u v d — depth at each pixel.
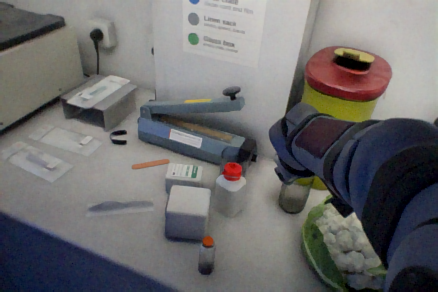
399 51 0.839
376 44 0.850
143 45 1.110
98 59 1.141
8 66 0.896
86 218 0.752
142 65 1.156
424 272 0.096
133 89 1.066
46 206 0.769
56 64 1.046
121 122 1.048
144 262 0.680
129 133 1.007
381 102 0.926
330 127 0.252
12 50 0.894
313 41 0.903
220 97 0.910
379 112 0.943
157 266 0.675
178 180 0.796
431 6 0.764
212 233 0.748
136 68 1.172
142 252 0.697
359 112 0.728
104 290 0.850
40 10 1.188
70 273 0.872
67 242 0.709
